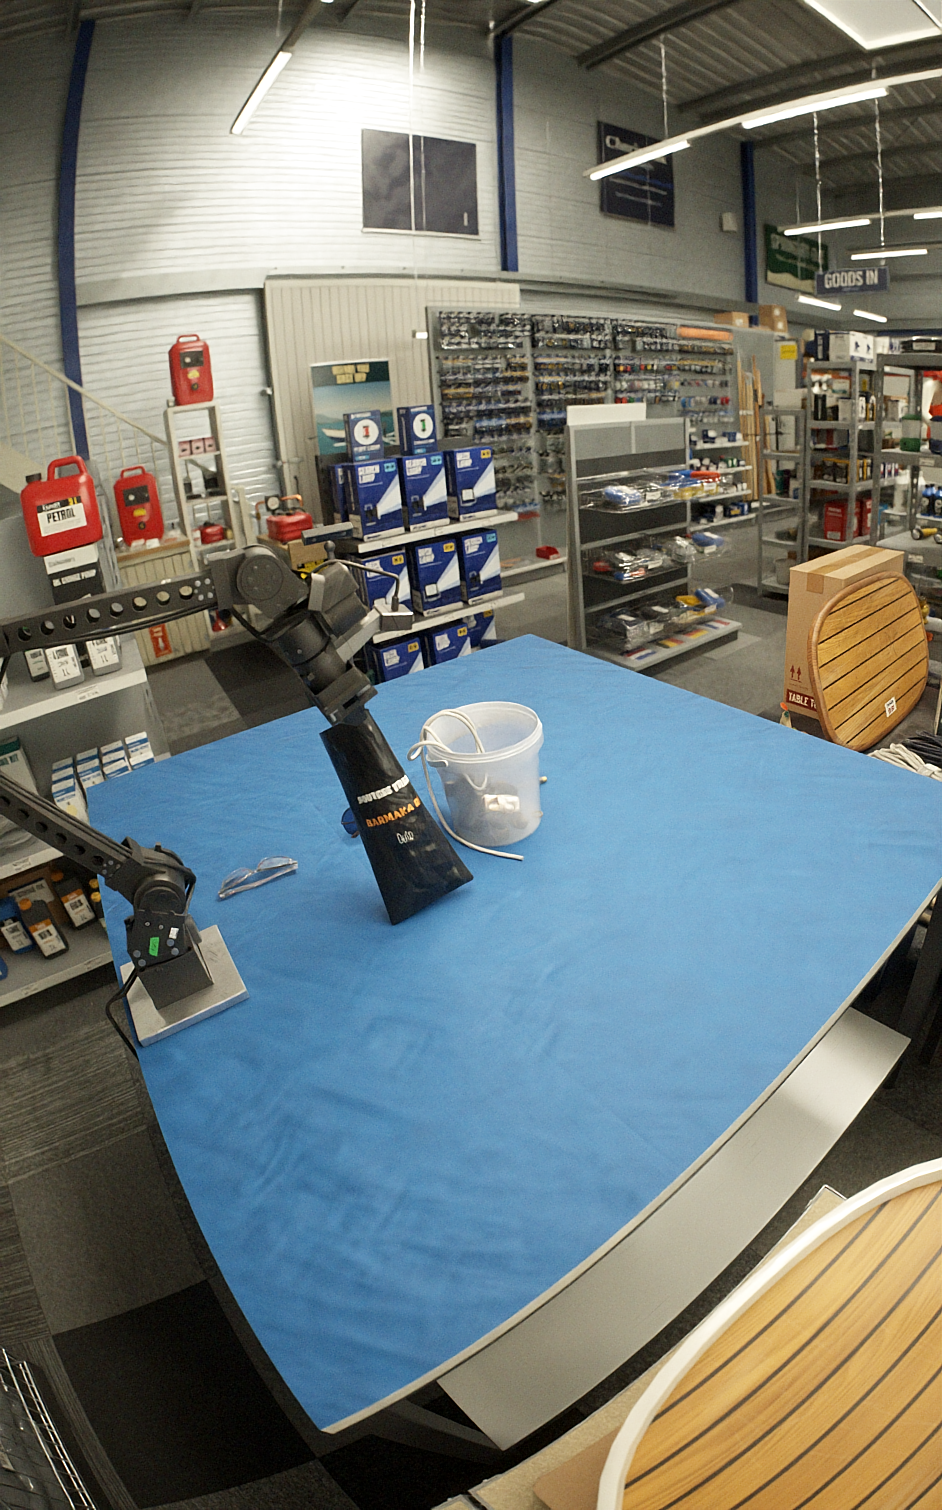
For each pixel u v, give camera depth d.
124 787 1.204
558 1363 0.712
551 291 7.806
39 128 3.361
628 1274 0.875
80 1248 0.823
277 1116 0.578
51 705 1.427
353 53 5.180
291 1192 0.494
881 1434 0.295
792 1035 0.699
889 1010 1.655
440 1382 0.657
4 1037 1.333
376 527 2.943
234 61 4.394
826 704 1.458
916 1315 0.407
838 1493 0.243
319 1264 0.426
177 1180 1.097
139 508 4.066
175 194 4.598
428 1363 0.351
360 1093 0.622
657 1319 0.792
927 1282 0.438
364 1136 0.570
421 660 3.245
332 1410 0.287
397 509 3.006
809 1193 1.181
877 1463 0.266
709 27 6.203
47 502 1.454
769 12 5.703
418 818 0.877
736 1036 0.704
